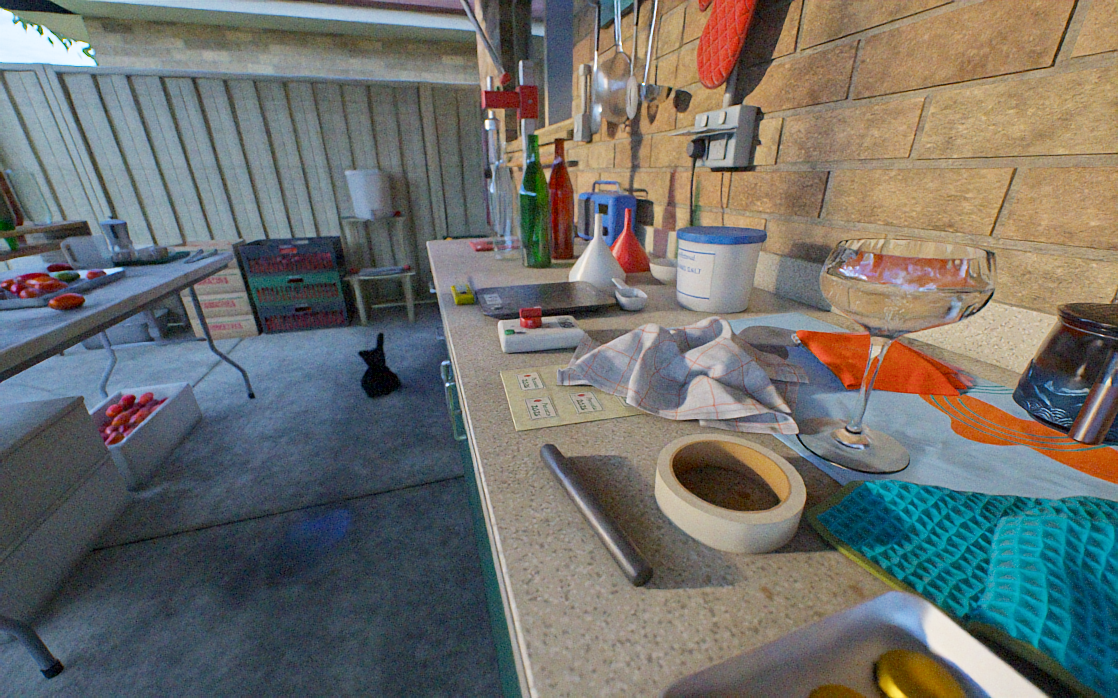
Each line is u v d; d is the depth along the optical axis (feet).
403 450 6.181
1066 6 1.392
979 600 0.739
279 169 11.102
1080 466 1.079
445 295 2.681
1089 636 0.638
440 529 4.799
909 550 0.837
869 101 2.032
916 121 1.848
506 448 1.181
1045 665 0.610
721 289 2.220
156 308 10.943
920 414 1.315
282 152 10.966
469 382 1.558
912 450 1.147
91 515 4.624
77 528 4.428
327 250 10.428
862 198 2.109
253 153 10.801
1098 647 0.633
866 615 0.679
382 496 5.301
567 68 6.396
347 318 11.135
